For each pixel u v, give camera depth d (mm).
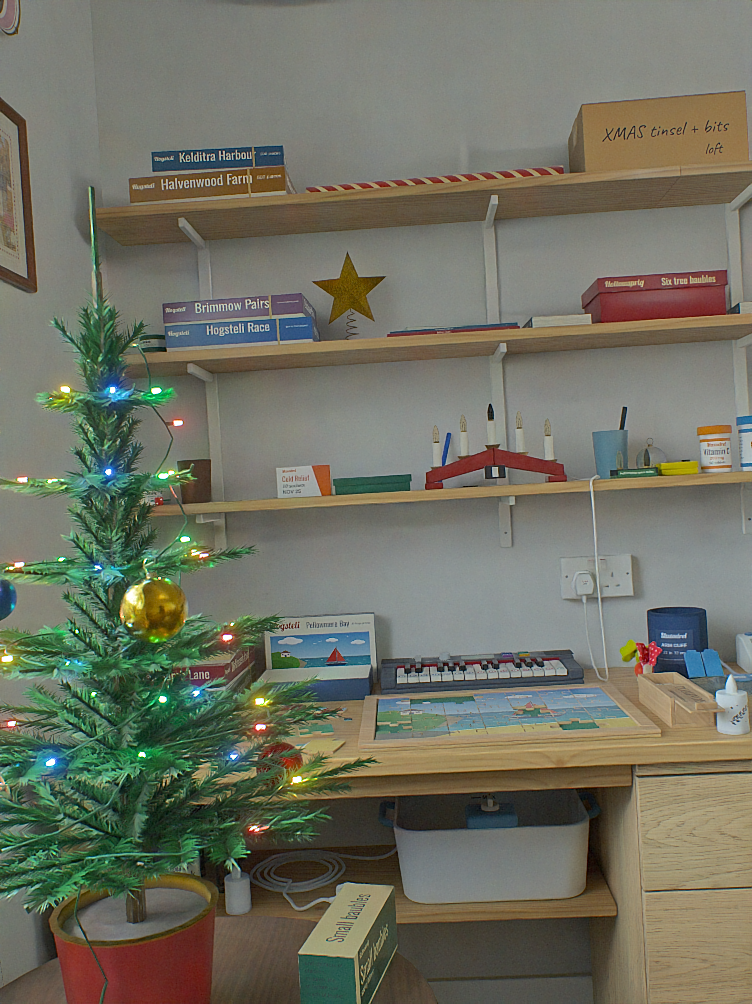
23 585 1512
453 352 1894
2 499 1454
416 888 1676
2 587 971
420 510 1999
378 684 1932
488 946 2004
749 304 1762
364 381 2001
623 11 1966
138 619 814
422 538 1999
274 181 1788
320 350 1784
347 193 1777
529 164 1979
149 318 2020
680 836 1416
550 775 1448
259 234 1976
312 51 1996
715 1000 1417
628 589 1949
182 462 1870
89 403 949
